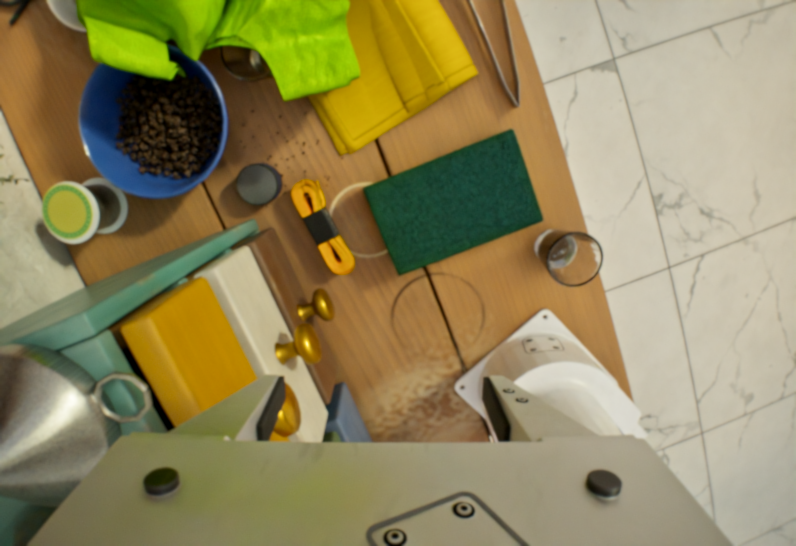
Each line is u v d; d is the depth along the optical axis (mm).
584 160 1232
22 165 446
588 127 1211
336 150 444
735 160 1233
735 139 1219
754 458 1473
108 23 329
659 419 1425
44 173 445
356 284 476
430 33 388
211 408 137
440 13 392
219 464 85
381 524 72
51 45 415
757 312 1343
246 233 419
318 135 440
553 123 439
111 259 467
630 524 71
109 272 470
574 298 482
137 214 456
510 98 425
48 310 315
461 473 84
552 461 87
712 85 1184
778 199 1260
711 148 1225
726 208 1265
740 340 1364
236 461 86
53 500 190
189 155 417
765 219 1274
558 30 1152
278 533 70
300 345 324
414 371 500
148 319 207
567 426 127
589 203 1260
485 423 550
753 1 1129
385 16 392
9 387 176
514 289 479
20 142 437
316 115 436
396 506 76
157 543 66
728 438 1450
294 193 433
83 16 320
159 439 92
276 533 70
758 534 1562
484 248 468
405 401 508
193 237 462
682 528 69
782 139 1218
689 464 1471
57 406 181
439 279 475
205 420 128
